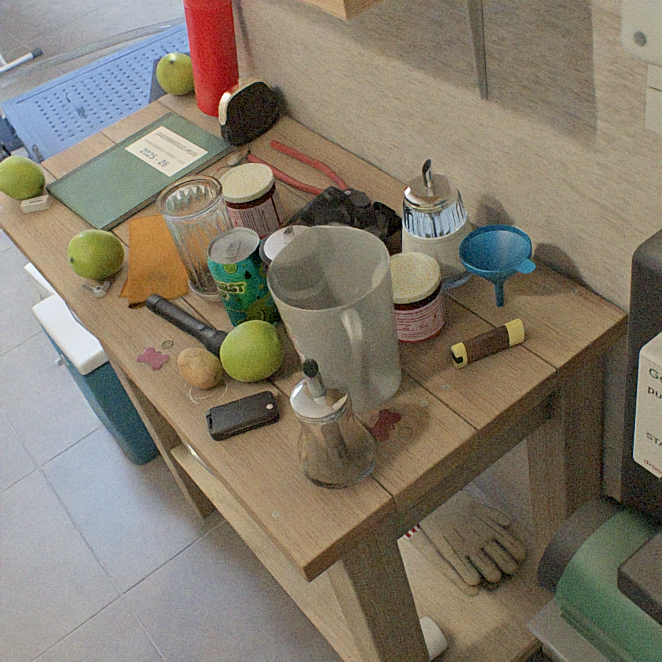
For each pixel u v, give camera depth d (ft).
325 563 2.740
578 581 2.819
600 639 2.803
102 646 5.862
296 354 3.300
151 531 6.425
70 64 12.107
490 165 3.350
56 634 5.996
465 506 5.000
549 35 2.710
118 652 5.808
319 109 4.239
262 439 3.050
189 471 5.690
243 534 5.273
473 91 3.177
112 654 5.807
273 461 2.973
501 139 3.203
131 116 4.814
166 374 3.368
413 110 3.570
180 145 4.429
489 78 3.062
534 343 3.099
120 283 3.815
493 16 2.867
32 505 6.824
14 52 12.764
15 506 6.852
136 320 3.623
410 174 3.881
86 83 10.311
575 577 2.826
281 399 3.160
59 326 6.361
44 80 11.928
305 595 4.911
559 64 2.745
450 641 4.560
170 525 6.428
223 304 3.581
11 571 6.434
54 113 9.957
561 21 2.636
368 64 3.652
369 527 2.788
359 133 4.049
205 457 3.052
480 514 4.946
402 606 3.409
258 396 3.122
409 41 3.324
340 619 4.769
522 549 4.757
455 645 4.540
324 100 4.146
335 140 4.286
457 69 3.181
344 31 3.659
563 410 3.404
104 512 6.634
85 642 5.909
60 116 9.879
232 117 4.243
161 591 6.061
